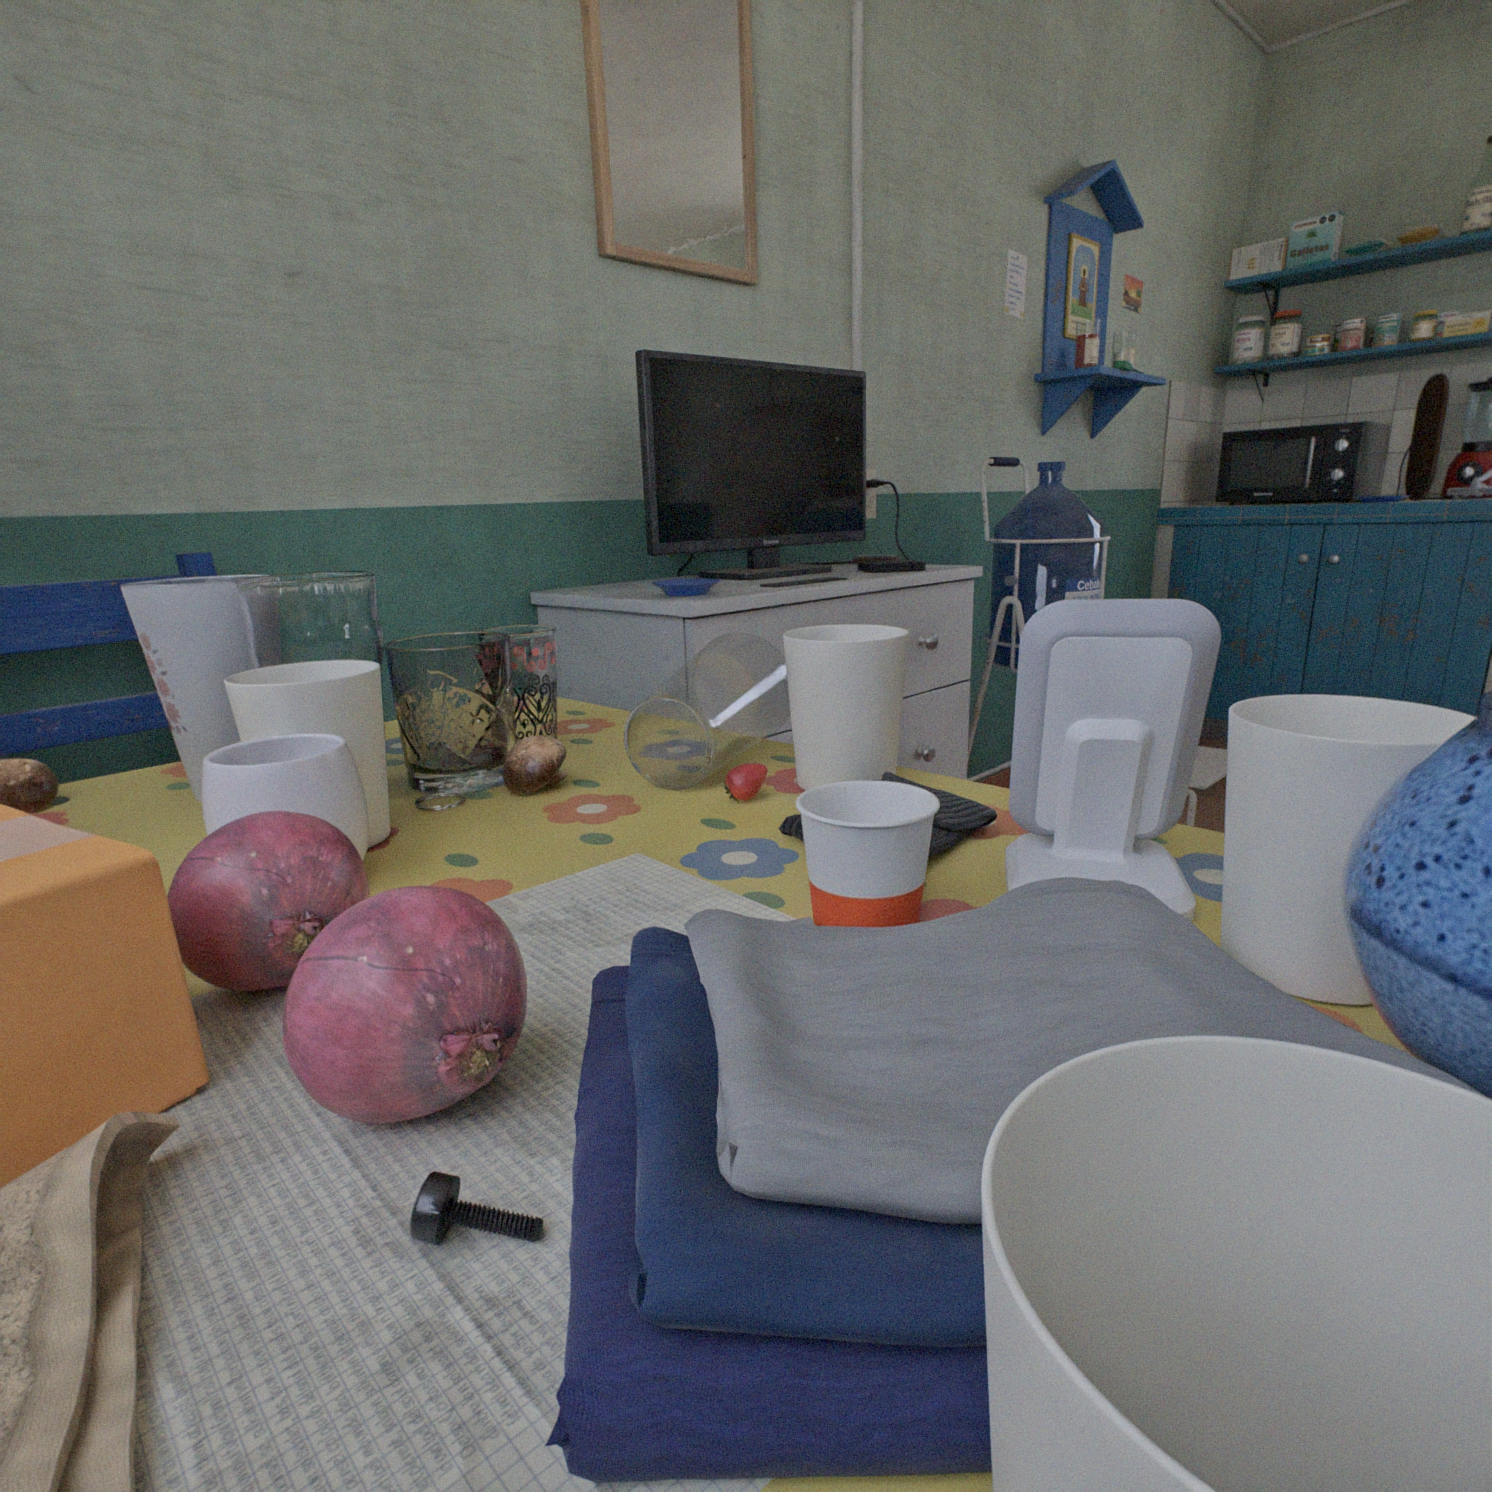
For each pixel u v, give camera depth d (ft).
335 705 1.600
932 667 5.953
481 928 0.910
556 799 1.988
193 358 3.935
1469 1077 0.778
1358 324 10.643
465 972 0.866
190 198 3.830
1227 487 11.363
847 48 6.300
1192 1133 0.463
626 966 1.104
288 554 4.347
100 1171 0.755
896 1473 0.561
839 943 1.068
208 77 3.805
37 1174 0.756
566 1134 0.913
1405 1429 0.443
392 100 4.311
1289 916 1.080
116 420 3.785
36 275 3.534
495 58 4.615
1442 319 10.418
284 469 4.268
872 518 7.416
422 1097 0.853
